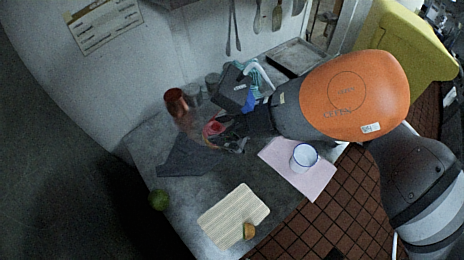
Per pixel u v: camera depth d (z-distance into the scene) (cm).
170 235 66.7
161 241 53.6
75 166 33.2
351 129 19.6
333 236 121.3
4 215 6.3
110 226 32.4
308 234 124.2
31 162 17.2
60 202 20.5
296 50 99.7
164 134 69.8
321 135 23.7
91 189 35.0
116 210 40.8
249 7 70.3
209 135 39.9
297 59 94.8
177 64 68.2
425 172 13.1
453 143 112.9
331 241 119.2
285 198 56.7
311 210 134.7
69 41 32.1
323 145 66.8
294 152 62.4
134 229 42.8
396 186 16.7
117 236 32.1
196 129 71.0
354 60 17.8
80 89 44.1
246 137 33.6
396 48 79.9
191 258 65.3
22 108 18.6
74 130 42.3
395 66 15.0
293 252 117.2
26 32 18.8
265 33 90.4
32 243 8.9
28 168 15.7
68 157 31.9
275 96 27.6
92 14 32.5
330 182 146.7
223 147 34.4
